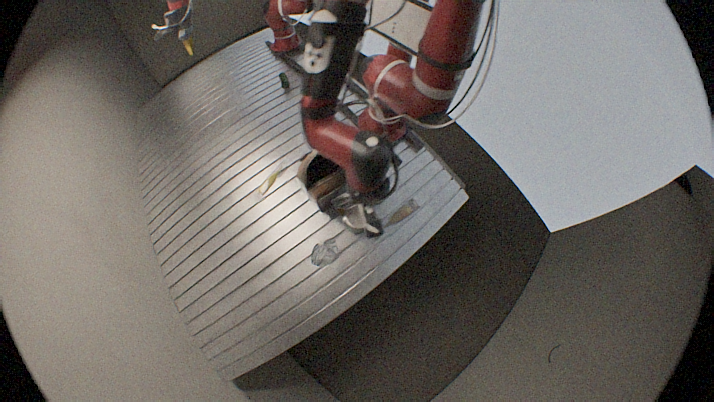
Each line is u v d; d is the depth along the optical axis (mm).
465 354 1294
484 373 1022
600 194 970
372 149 364
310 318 623
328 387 1188
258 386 711
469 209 1768
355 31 263
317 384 1163
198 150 831
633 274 381
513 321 1273
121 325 313
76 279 213
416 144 846
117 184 675
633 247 474
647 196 450
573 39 585
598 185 966
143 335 382
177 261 647
